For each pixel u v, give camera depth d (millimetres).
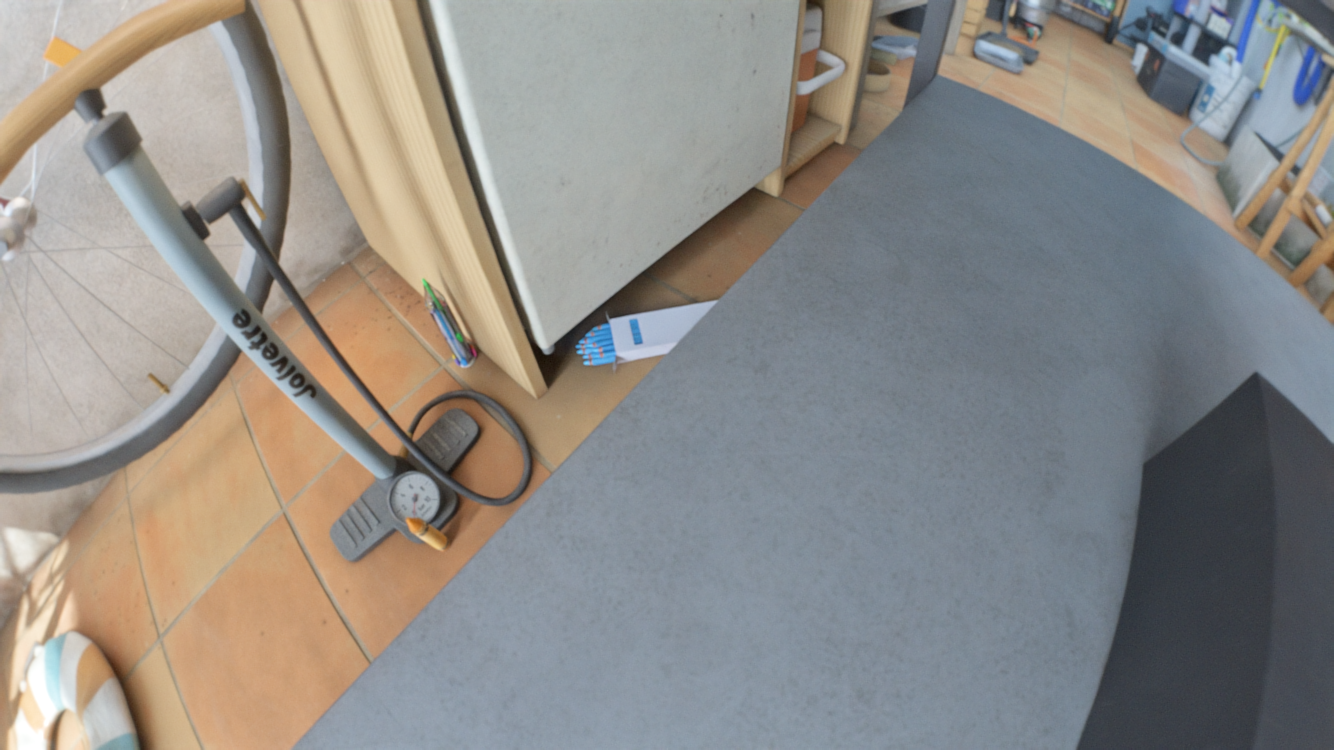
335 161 639
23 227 175
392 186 485
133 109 379
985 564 263
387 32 264
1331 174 616
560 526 296
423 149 353
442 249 496
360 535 505
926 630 243
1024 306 396
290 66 507
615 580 275
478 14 287
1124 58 2385
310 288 798
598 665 244
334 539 502
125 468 559
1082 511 274
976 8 1669
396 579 488
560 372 659
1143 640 183
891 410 337
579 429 606
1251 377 179
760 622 257
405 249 635
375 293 780
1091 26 3015
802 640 248
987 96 725
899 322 387
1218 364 342
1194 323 380
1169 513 223
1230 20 1323
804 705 225
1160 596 191
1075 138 651
